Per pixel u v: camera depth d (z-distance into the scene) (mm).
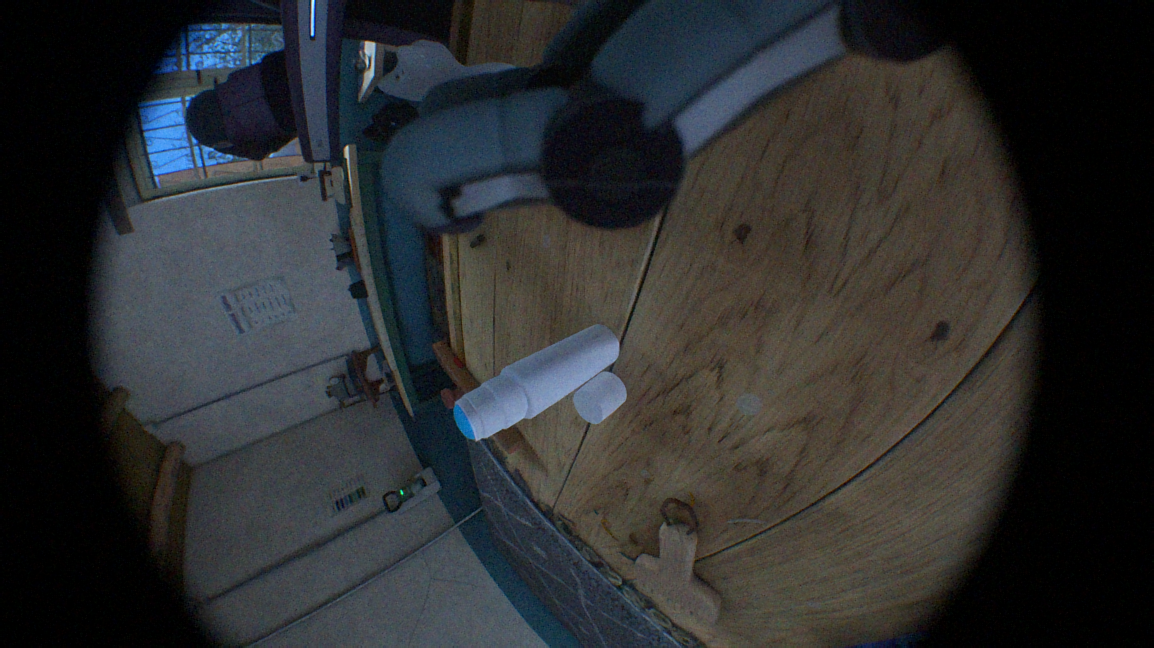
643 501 206
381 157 1006
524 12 135
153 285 568
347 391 1658
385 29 336
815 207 77
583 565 351
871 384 74
